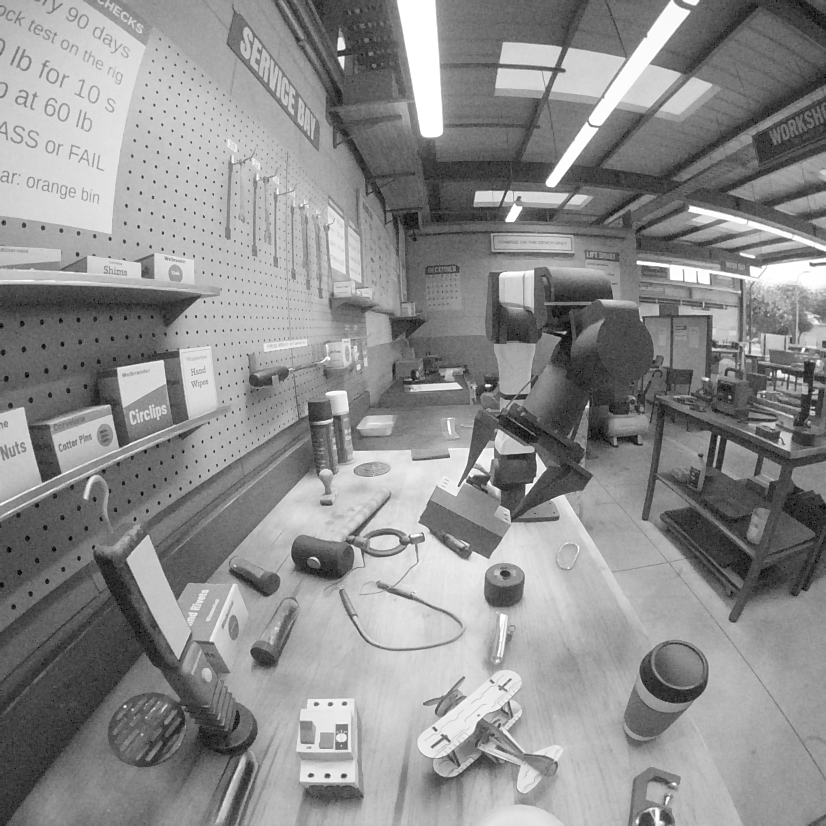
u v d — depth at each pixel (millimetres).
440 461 1011
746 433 1123
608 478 2780
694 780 138
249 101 562
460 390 1864
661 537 1839
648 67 2192
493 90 3006
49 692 146
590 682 291
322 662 347
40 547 198
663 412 1897
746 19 880
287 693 295
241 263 611
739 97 1981
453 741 206
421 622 419
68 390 257
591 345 262
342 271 1289
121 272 267
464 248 3456
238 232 588
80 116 187
